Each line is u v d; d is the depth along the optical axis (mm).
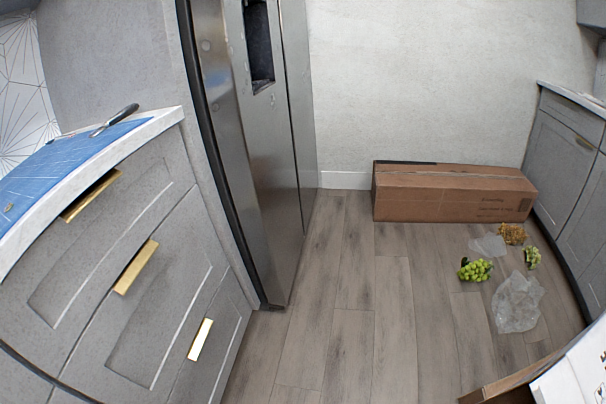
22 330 122
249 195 628
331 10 1120
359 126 1494
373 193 1458
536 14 782
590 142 653
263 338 906
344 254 1268
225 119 515
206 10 378
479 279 977
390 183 1311
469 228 1310
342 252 1281
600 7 368
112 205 325
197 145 525
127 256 347
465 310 891
